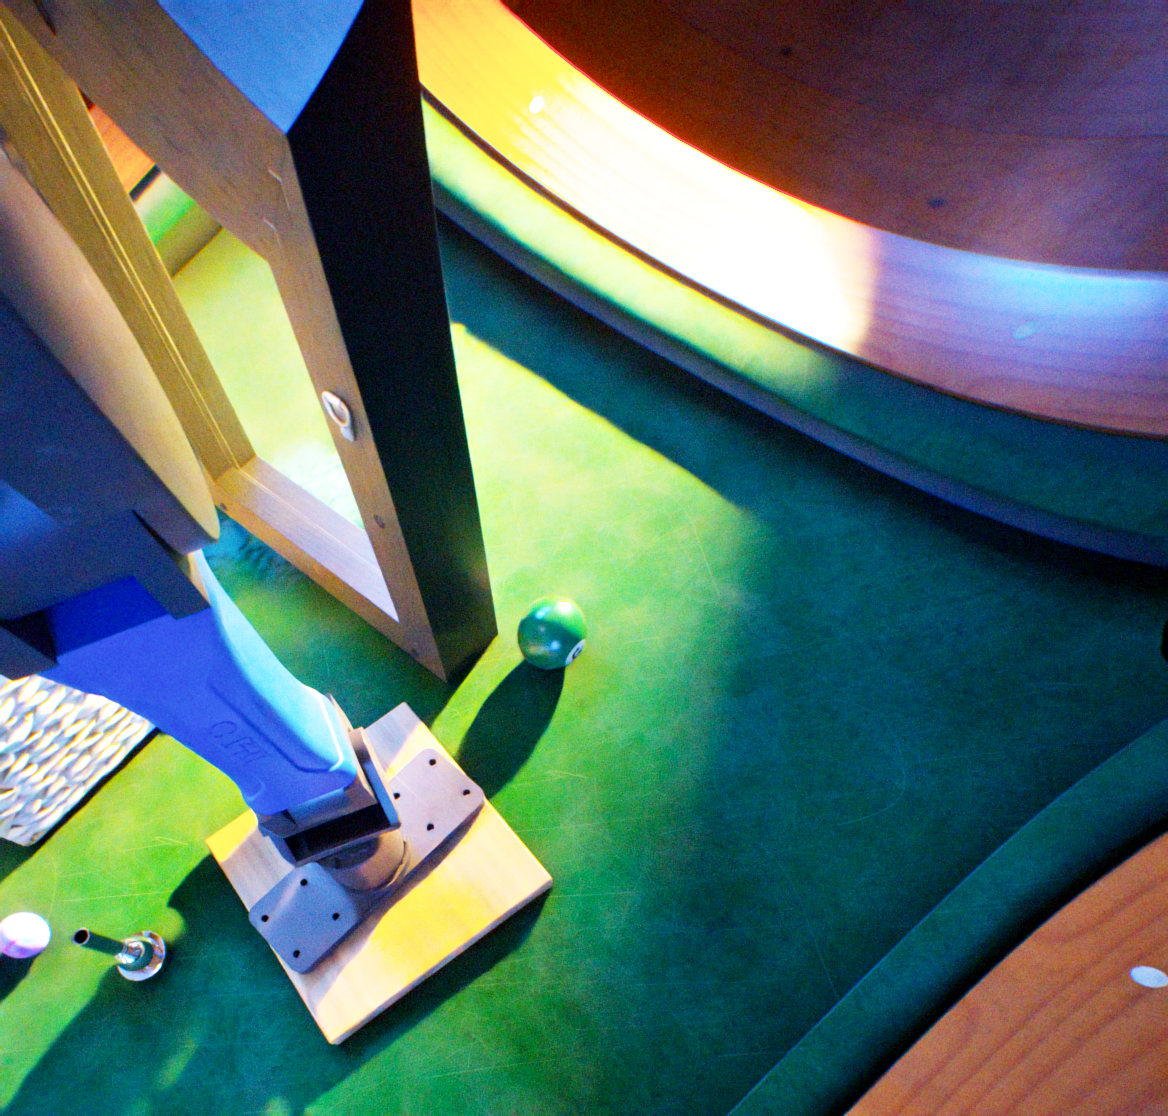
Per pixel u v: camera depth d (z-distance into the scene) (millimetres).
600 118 705
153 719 277
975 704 526
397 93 309
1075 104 1636
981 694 528
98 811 626
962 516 576
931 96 1719
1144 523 509
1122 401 529
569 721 577
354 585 600
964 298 577
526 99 728
